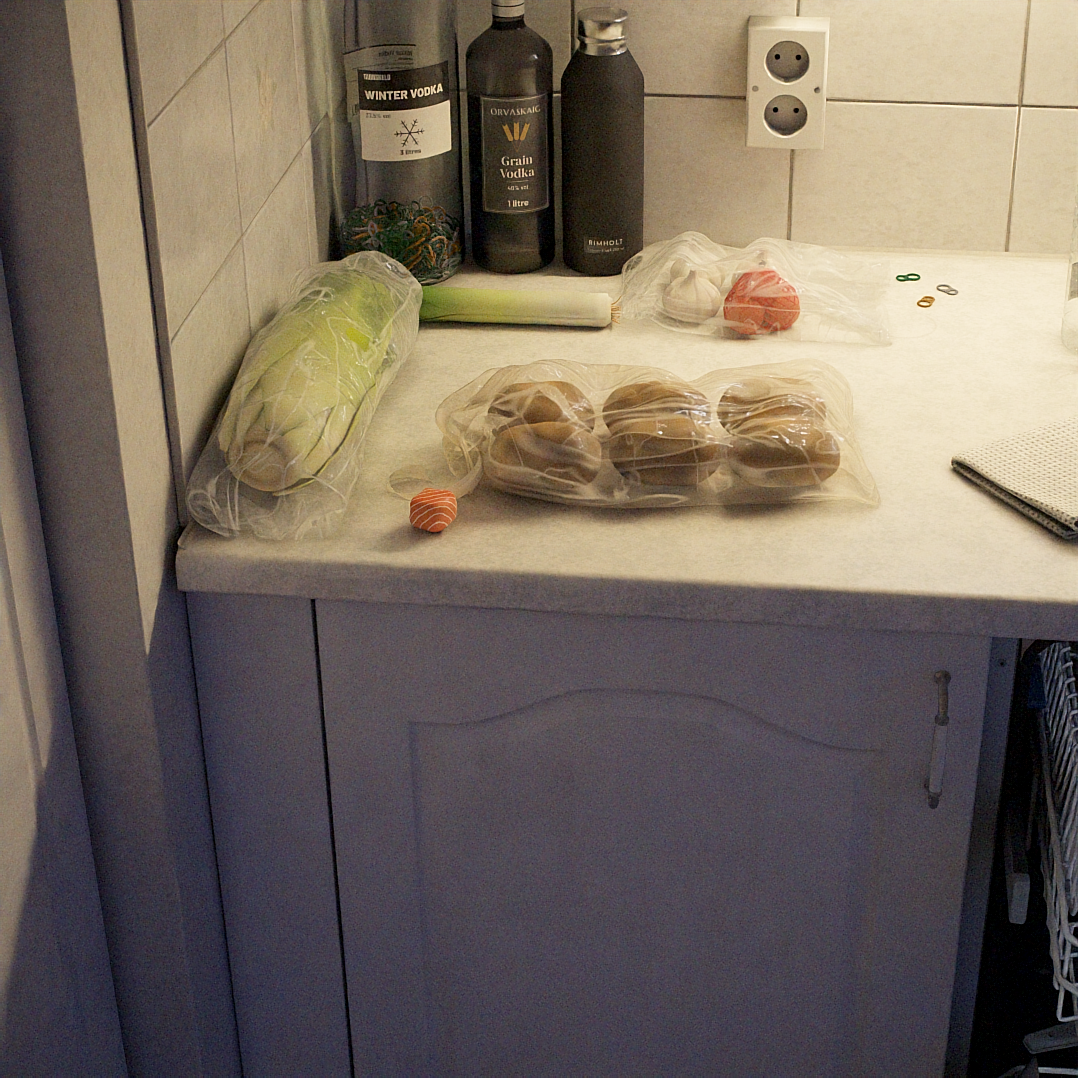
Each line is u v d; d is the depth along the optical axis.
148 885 1.614
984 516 1.565
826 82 1.903
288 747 1.649
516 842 1.660
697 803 1.618
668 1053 1.750
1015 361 1.798
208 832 1.692
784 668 1.547
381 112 1.864
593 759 1.611
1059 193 1.959
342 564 1.524
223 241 1.620
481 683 1.590
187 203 1.522
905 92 1.932
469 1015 1.758
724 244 2.028
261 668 1.615
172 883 1.610
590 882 1.670
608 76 1.882
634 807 1.628
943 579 1.488
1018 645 1.569
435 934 1.724
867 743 1.570
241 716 1.640
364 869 1.695
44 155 1.325
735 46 1.932
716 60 1.941
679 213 2.020
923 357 1.808
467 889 1.691
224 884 1.728
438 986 1.751
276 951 1.756
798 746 1.584
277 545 1.546
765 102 1.917
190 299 1.541
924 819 1.598
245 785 1.673
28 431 1.427
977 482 1.605
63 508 1.454
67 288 1.369
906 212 1.988
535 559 1.522
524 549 1.534
